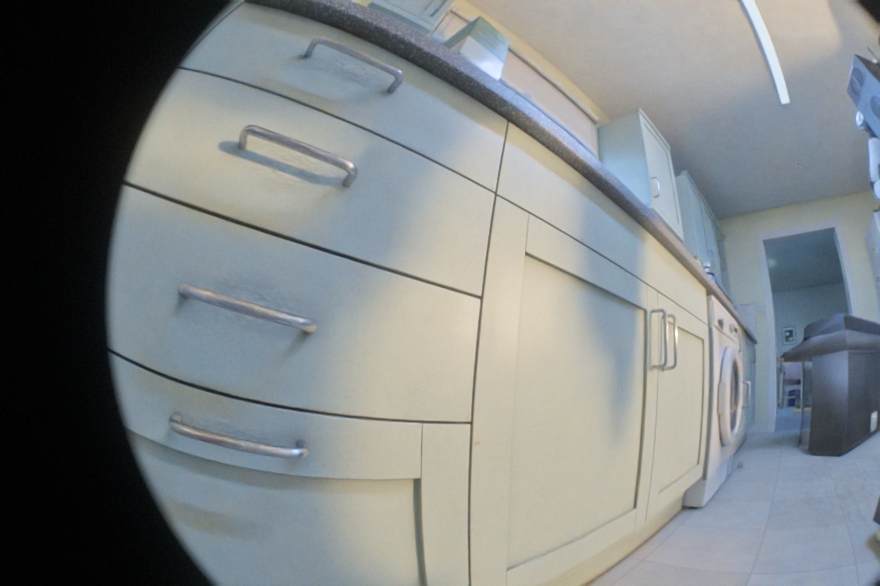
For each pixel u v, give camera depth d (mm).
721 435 1104
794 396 4882
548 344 465
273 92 189
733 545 616
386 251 294
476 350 366
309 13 187
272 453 157
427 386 310
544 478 421
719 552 597
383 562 227
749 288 3001
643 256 735
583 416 504
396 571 233
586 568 543
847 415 1172
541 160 497
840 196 2321
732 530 718
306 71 213
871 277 2003
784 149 2028
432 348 321
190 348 135
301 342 221
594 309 564
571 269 515
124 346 68
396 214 305
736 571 471
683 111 1956
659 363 731
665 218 1697
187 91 94
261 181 194
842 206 2303
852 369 1260
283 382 202
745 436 2284
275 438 185
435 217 342
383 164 296
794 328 5602
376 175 289
